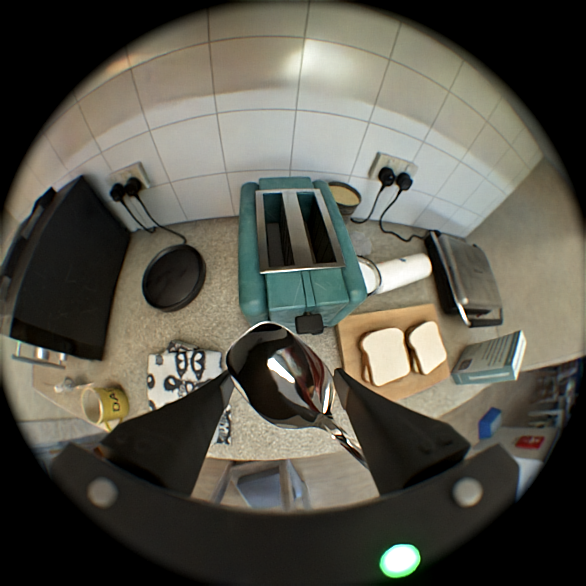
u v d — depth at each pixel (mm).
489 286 379
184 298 386
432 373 357
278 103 222
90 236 268
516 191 274
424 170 343
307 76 171
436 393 358
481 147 216
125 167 256
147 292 381
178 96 165
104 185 273
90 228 264
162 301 376
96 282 304
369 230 524
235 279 428
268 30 81
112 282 368
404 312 409
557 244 161
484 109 120
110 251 352
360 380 346
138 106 148
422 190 409
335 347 390
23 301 92
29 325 103
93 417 198
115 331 348
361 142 302
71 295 221
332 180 408
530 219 251
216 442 286
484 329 438
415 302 447
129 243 446
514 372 187
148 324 368
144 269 418
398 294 451
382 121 245
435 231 457
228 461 927
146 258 431
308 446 308
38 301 129
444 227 551
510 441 618
